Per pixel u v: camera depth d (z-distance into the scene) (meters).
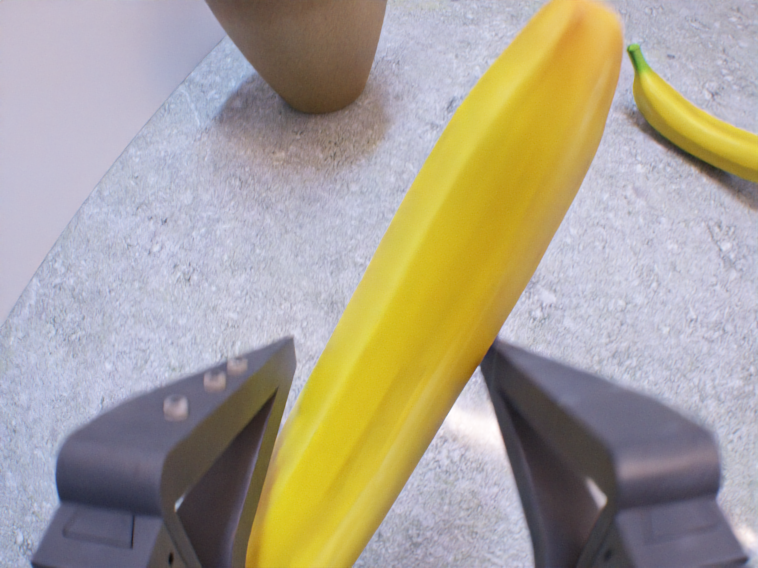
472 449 0.302
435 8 0.478
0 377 0.350
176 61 0.446
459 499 0.291
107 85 0.385
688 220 0.353
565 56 0.086
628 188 0.369
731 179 0.365
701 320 0.320
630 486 0.067
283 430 0.138
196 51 0.464
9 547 0.292
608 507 0.071
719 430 0.288
